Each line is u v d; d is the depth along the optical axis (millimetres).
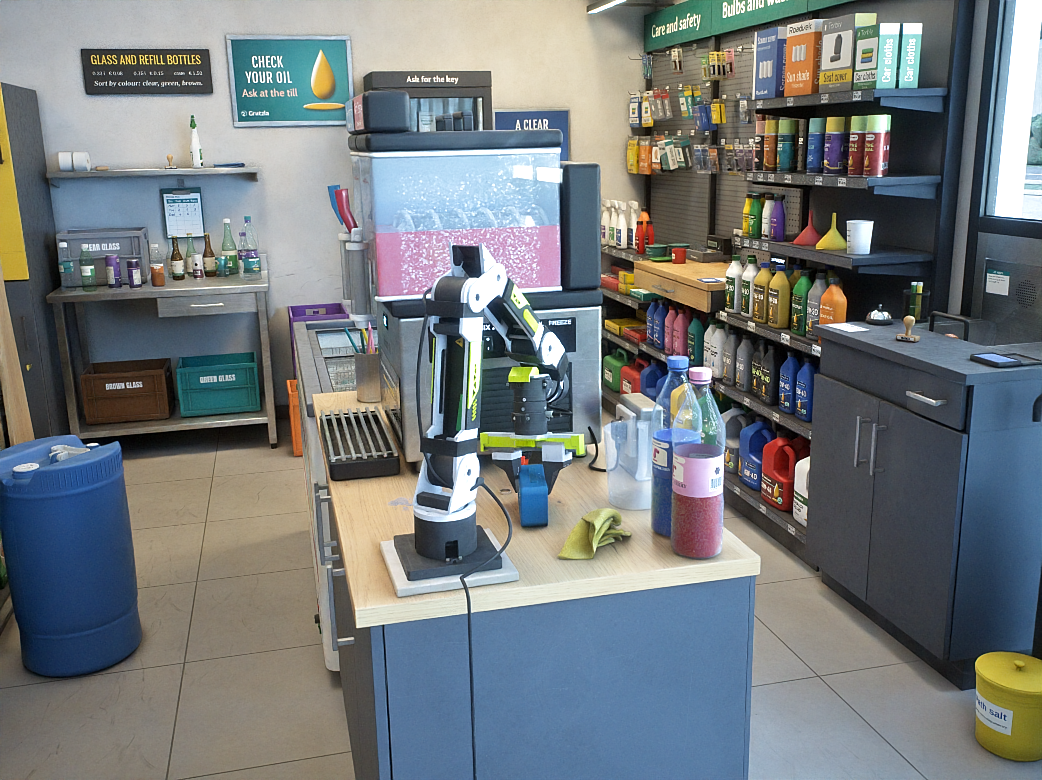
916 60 3225
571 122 5728
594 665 1509
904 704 2732
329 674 2951
